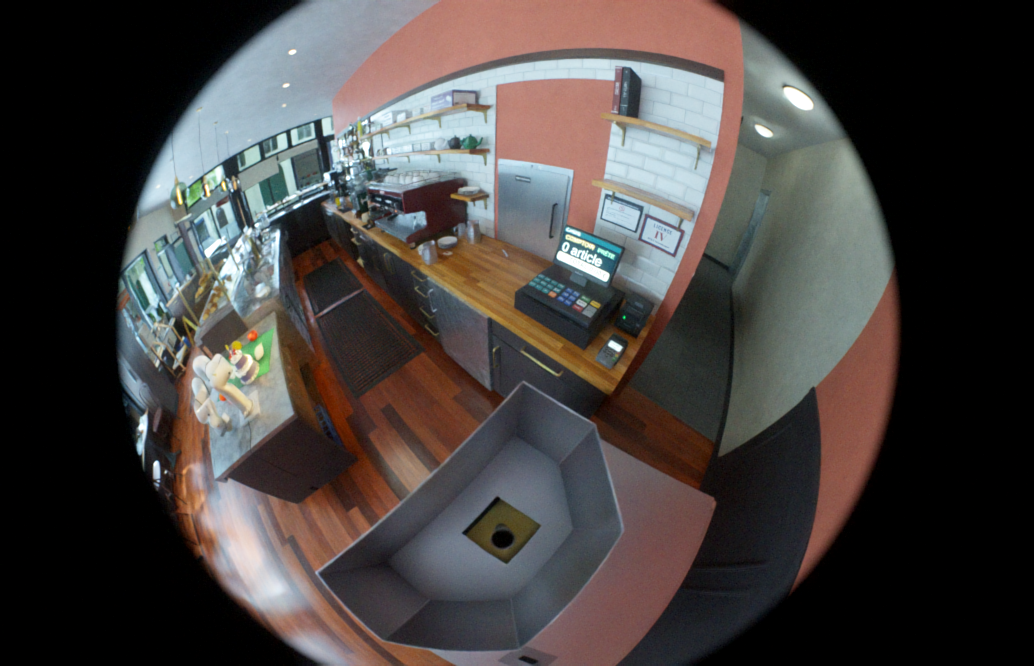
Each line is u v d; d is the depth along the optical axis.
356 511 1.102
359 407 1.701
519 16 0.514
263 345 1.088
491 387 1.745
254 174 3.093
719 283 3.428
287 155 3.636
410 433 1.601
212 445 0.505
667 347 2.271
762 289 1.806
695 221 0.819
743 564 0.285
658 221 0.947
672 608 0.375
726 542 0.521
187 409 1.015
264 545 0.574
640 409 1.775
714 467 1.206
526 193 1.374
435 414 1.732
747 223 3.039
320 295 2.749
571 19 0.430
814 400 0.485
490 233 1.827
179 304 1.551
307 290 2.839
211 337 0.865
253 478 0.647
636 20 0.278
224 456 0.509
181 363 1.317
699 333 2.440
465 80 1.052
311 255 3.718
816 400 0.472
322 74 1.183
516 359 1.334
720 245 3.799
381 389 1.846
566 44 0.582
